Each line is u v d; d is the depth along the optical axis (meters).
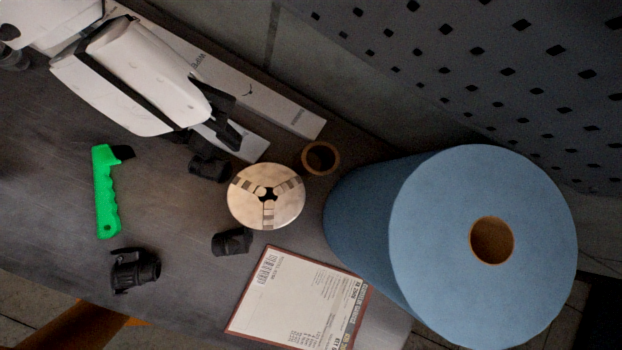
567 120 0.273
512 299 0.299
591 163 0.318
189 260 0.422
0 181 0.373
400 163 0.345
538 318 0.304
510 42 0.223
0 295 1.033
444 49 0.256
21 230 0.373
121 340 1.121
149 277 0.371
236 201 0.396
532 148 0.338
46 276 0.374
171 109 0.255
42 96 0.399
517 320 0.297
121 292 0.367
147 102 0.242
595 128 0.289
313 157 0.499
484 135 0.354
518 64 0.238
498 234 0.326
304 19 0.301
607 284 0.772
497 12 0.206
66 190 0.392
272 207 0.385
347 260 0.411
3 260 0.363
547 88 0.249
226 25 0.414
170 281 0.412
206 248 0.430
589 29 0.189
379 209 0.298
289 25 0.347
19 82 0.393
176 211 0.425
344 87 0.422
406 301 0.267
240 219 0.394
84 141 0.405
